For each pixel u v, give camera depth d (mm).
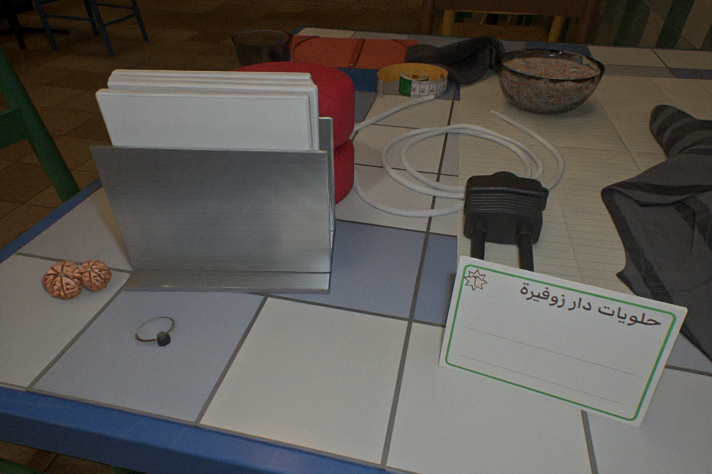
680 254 313
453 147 438
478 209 310
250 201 262
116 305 274
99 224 336
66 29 3494
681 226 336
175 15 3907
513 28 1925
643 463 204
